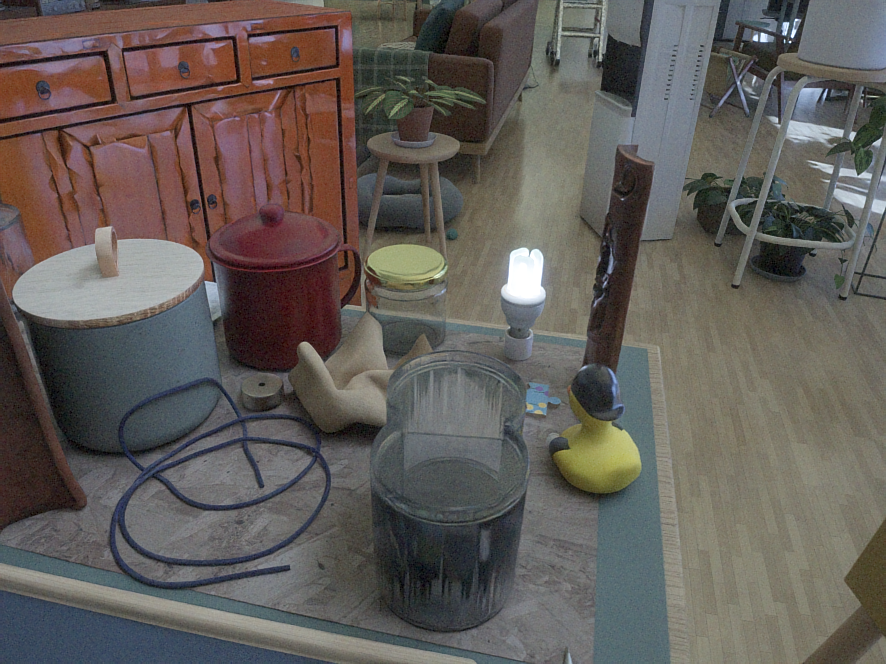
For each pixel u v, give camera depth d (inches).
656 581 18.38
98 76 54.56
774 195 109.99
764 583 52.64
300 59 68.23
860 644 20.74
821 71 82.17
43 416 17.92
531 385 25.78
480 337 28.98
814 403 73.41
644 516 20.44
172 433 21.99
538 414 24.32
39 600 16.93
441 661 15.44
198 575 18.06
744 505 59.95
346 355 25.02
